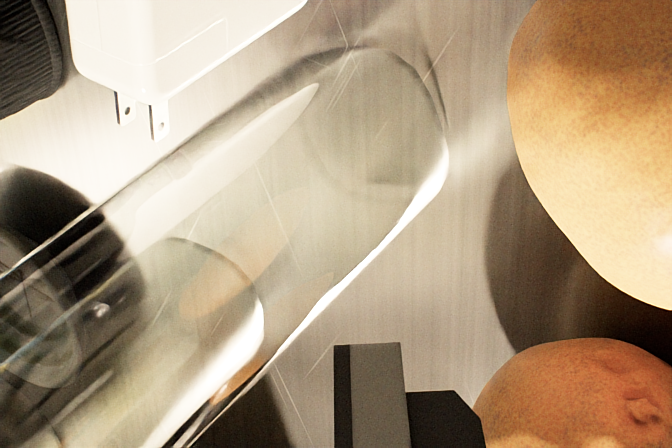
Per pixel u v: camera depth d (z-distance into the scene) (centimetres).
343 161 40.4
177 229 47.9
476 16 34.1
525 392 33.7
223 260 47.3
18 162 51.8
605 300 37.1
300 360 48.0
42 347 57.3
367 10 36.2
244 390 51.5
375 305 43.5
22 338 57.9
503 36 33.9
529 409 33.3
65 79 46.7
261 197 43.8
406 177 39.1
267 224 44.5
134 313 53.1
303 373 48.3
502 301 39.7
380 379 11.2
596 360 33.6
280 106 40.7
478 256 39.2
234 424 53.4
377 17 36.2
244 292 47.6
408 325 43.0
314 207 42.5
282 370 49.0
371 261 42.3
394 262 41.7
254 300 47.5
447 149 37.4
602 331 37.9
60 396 61.6
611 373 33.1
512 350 40.7
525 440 33.1
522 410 33.4
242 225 45.4
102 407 59.6
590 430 32.1
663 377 33.5
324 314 45.5
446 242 39.7
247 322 48.6
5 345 58.2
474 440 11.0
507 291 39.3
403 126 38.0
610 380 32.8
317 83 39.1
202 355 51.9
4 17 43.5
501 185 37.0
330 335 46.0
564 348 34.4
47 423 63.8
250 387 51.1
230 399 52.5
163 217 48.0
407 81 36.9
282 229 44.1
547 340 39.5
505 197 37.2
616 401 32.4
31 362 57.5
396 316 43.2
